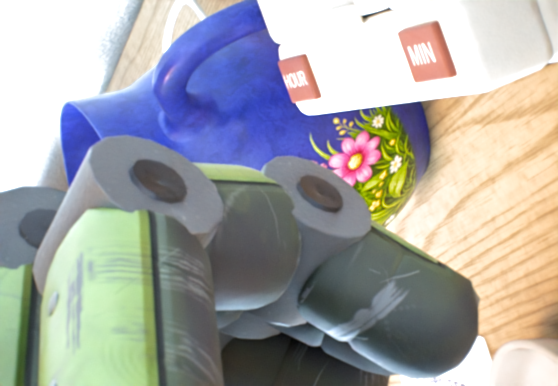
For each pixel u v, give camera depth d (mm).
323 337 161
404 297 141
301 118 498
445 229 559
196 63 465
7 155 1129
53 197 151
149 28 829
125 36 948
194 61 464
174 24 781
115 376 108
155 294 116
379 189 517
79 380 108
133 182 128
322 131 500
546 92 448
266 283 138
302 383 171
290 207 139
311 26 409
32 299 137
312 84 421
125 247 120
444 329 142
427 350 142
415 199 574
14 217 146
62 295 120
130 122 494
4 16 791
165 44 799
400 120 520
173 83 468
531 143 469
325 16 386
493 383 512
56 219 132
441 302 142
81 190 128
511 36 335
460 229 546
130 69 904
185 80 470
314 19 394
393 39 362
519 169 484
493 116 486
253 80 501
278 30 434
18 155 1148
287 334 163
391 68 370
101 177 127
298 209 140
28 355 131
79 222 125
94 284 116
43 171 1255
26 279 139
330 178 148
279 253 137
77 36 896
